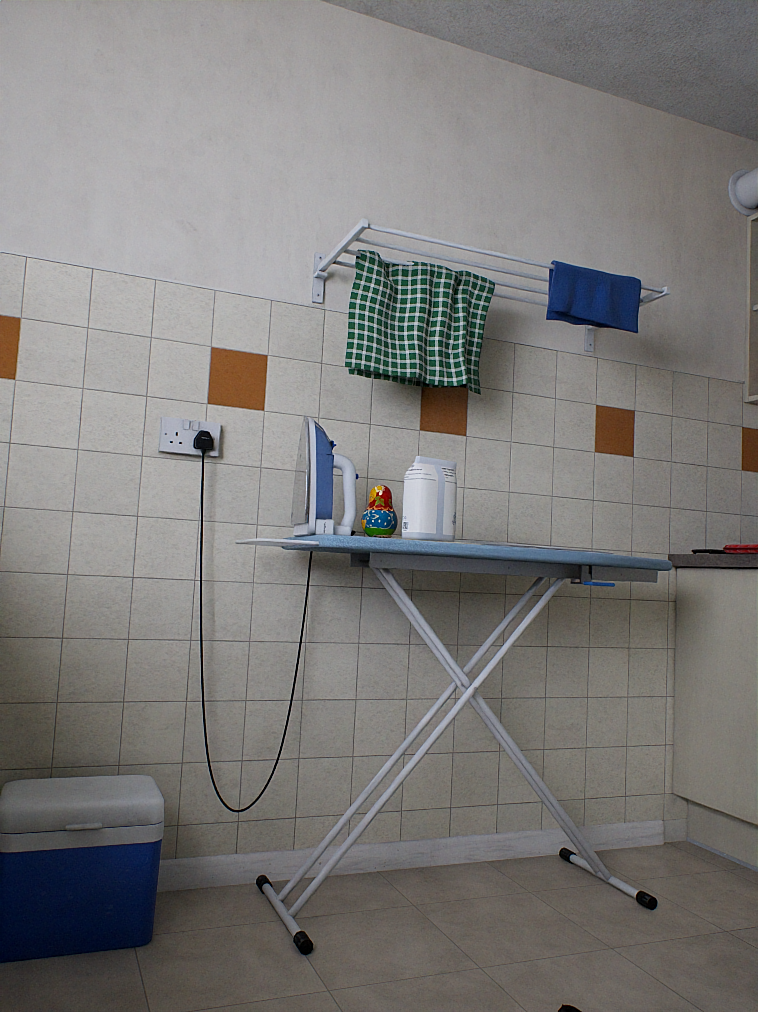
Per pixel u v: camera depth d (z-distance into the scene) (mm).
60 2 2053
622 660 2579
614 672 2565
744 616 2404
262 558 2163
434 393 2384
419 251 2093
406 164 2394
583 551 2135
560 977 1672
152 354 2087
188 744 2063
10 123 1992
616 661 2570
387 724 2268
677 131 2794
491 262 2484
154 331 2092
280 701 2159
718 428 2785
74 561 1988
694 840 2597
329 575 2230
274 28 2264
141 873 1715
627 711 2576
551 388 2539
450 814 2325
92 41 2077
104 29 2090
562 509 2527
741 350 2845
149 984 1561
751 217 2867
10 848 1623
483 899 2059
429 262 2403
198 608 2093
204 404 2130
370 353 2097
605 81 2626
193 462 2110
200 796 2067
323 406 2253
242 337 2178
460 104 2475
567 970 1704
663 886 2213
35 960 1631
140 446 2062
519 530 2465
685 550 2700
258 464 2174
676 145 2788
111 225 2067
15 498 1947
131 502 2046
